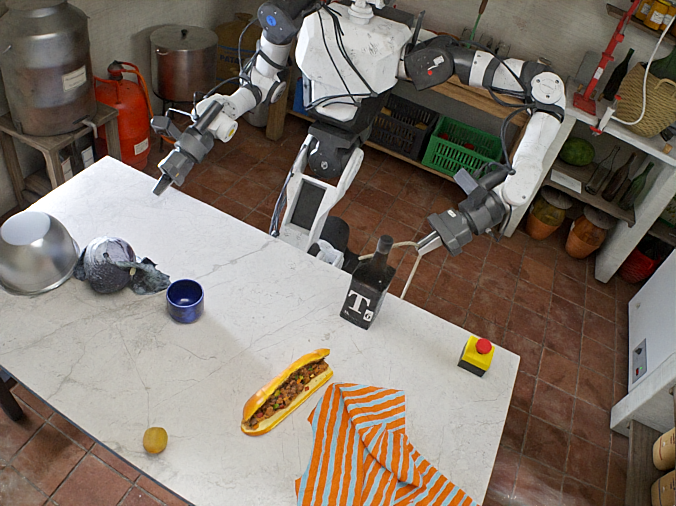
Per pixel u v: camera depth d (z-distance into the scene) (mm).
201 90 2507
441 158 2671
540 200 2655
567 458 1811
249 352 1095
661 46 2192
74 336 1026
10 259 1016
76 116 1818
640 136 2118
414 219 2692
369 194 2773
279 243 1360
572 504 1668
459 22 2608
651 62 2111
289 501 878
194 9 2783
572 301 2472
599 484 1743
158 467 871
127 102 2206
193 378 1021
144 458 877
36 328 1017
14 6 1472
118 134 2099
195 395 994
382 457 950
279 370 1078
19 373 933
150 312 1115
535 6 2376
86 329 1046
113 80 2109
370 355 1153
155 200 1386
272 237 1371
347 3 1244
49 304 1068
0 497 1306
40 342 995
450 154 2633
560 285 2544
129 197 1374
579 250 2674
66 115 1777
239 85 3000
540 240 2794
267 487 889
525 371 2088
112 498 1403
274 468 918
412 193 2863
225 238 1333
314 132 1366
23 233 1042
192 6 2751
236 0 3102
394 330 1221
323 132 1355
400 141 2735
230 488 873
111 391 957
